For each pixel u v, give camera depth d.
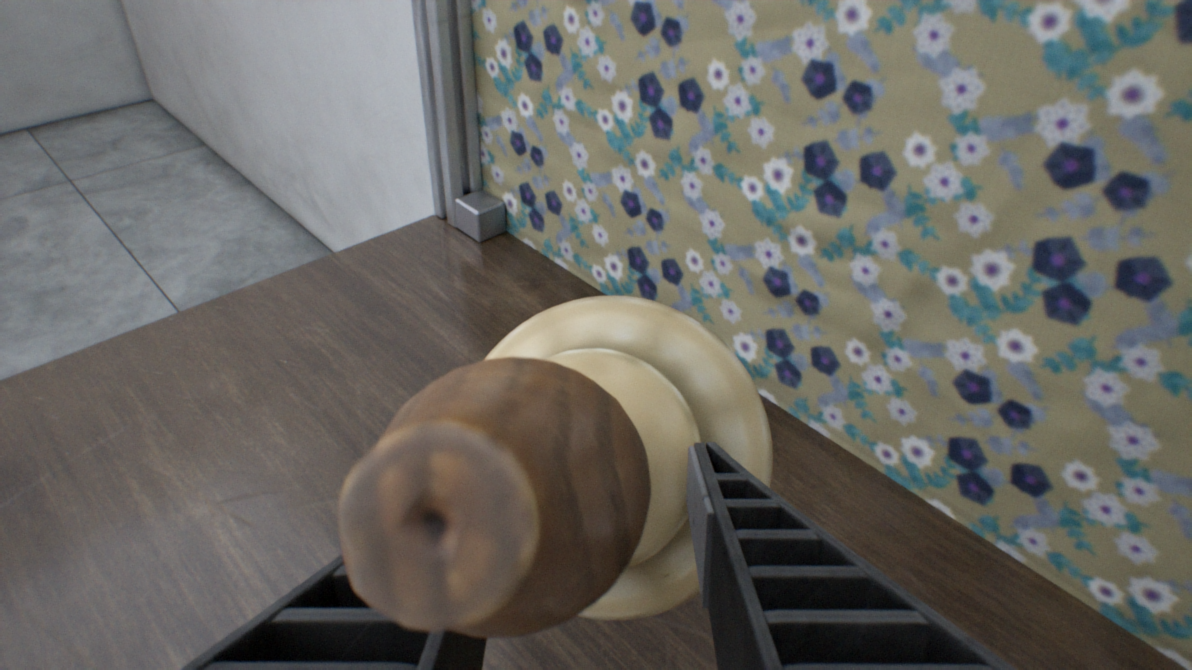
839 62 0.356
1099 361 0.325
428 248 0.602
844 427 0.445
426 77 0.564
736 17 0.386
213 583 0.369
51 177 2.187
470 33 0.549
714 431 0.177
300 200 1.958
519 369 0.066
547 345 0.192
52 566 0.373
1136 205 0.292
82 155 2.296
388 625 0.091
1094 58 0.282
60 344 1.634
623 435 0.069
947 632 0.088
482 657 0.115
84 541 0.385
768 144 0.403
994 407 0.370
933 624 0.090
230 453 0.433
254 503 0.407
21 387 0.468
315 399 0.468
